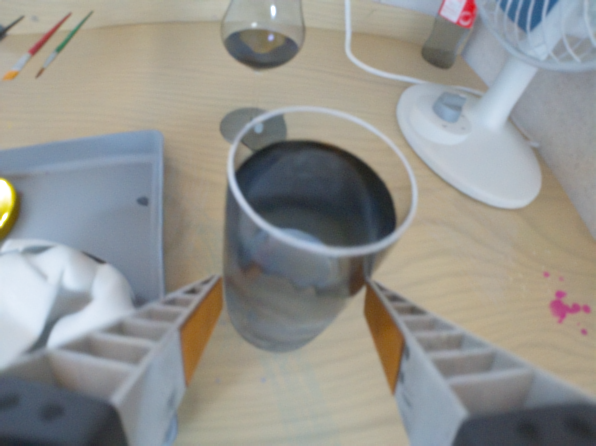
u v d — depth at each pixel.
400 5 0.471
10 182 0.228
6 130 0.265
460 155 0.311
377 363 0.203
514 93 0.284
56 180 0.238
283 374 0.191
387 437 0.176
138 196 0.243
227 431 0.166
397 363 0.090
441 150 0.314
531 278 0.264
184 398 0.173
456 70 0.489
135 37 0.393
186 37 0.404
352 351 0.206
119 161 0.258
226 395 0.179
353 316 0.220
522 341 0.225
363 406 0.186
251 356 0.195
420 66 0.463
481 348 0.077
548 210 0.326
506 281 0.257
